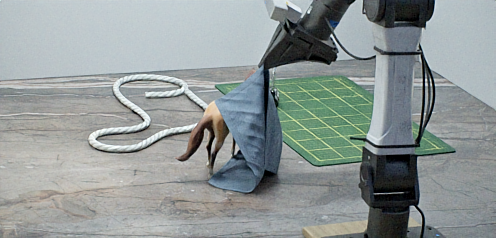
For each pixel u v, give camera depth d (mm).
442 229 2395
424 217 2297
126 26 2991
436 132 2828
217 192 2471
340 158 2653
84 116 2768
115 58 3006
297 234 2335
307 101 2935
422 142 2763
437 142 2769
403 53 2198
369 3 2204
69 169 2518
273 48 2482
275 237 2318
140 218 2348
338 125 2816
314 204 2453
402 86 2211
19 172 2489
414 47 2202
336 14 2457
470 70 3056
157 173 2530
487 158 2717
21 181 2453
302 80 3057
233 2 3067
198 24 3053
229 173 2550
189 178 2520
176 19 3029
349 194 2505
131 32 3000
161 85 2969
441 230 2391
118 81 2937
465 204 2502
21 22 2900
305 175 2572
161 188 2469
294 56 2503
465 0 3056
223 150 2655
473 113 2949
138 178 2503
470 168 2662
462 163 2683
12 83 2913
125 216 2351
